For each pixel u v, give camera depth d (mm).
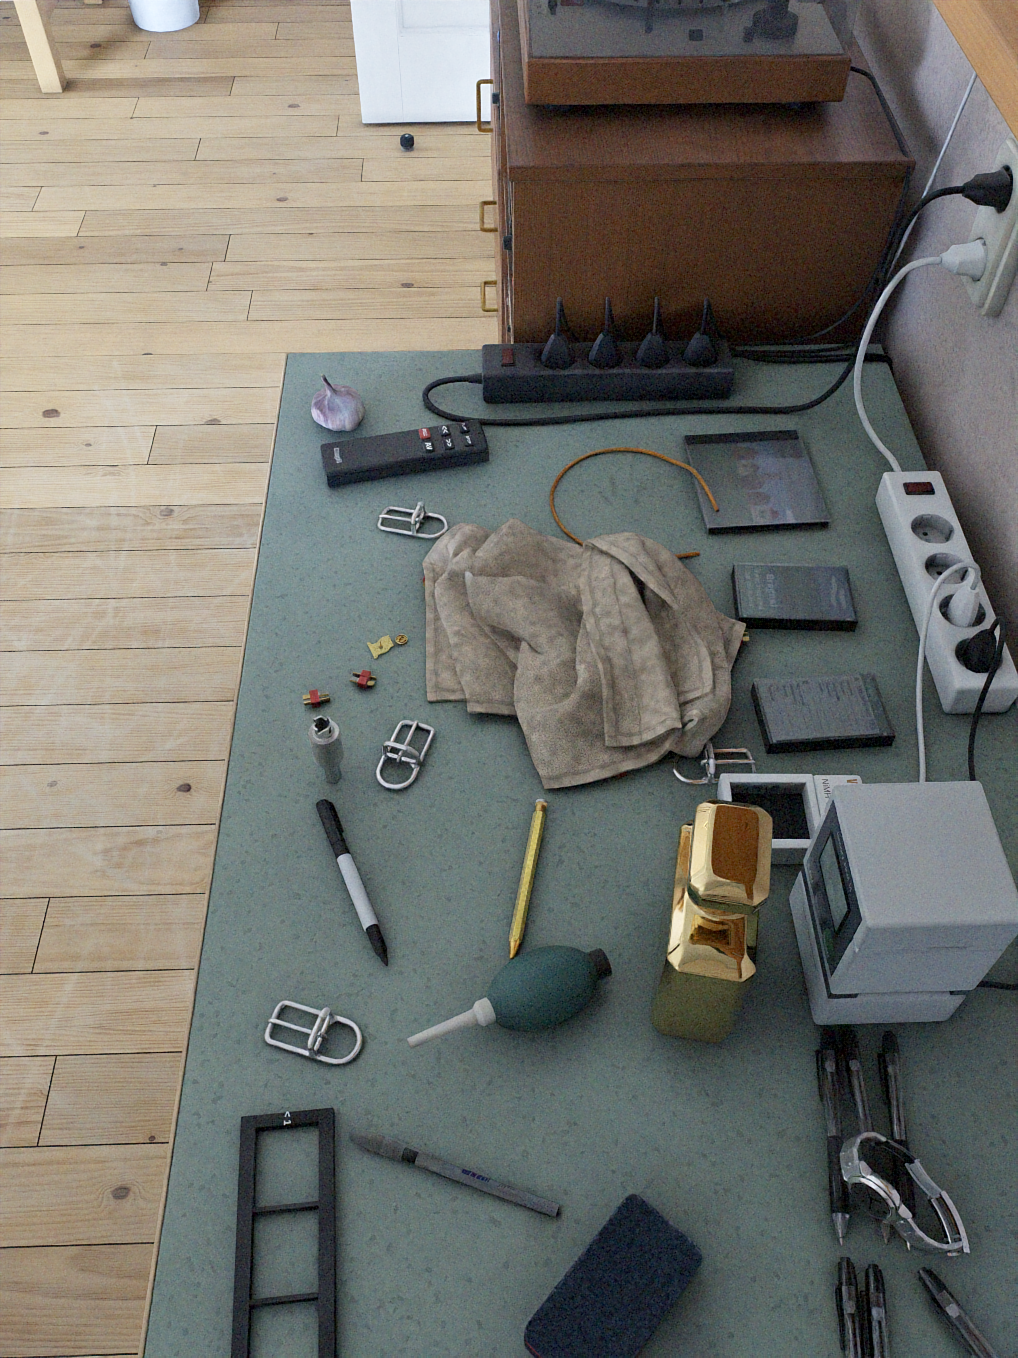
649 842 927
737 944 734
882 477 1144
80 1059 1561
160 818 1795
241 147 3082
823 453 1218
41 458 2312
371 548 1129
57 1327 1363
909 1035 829
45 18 3144
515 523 1073
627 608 1004
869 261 1275
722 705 964
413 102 3104
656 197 1208
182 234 2819
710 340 1237
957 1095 803
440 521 1152
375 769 969
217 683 1960
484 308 2301
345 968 859
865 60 1322
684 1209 756
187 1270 733
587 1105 798
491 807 946
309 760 974
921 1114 795
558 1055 819
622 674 983
